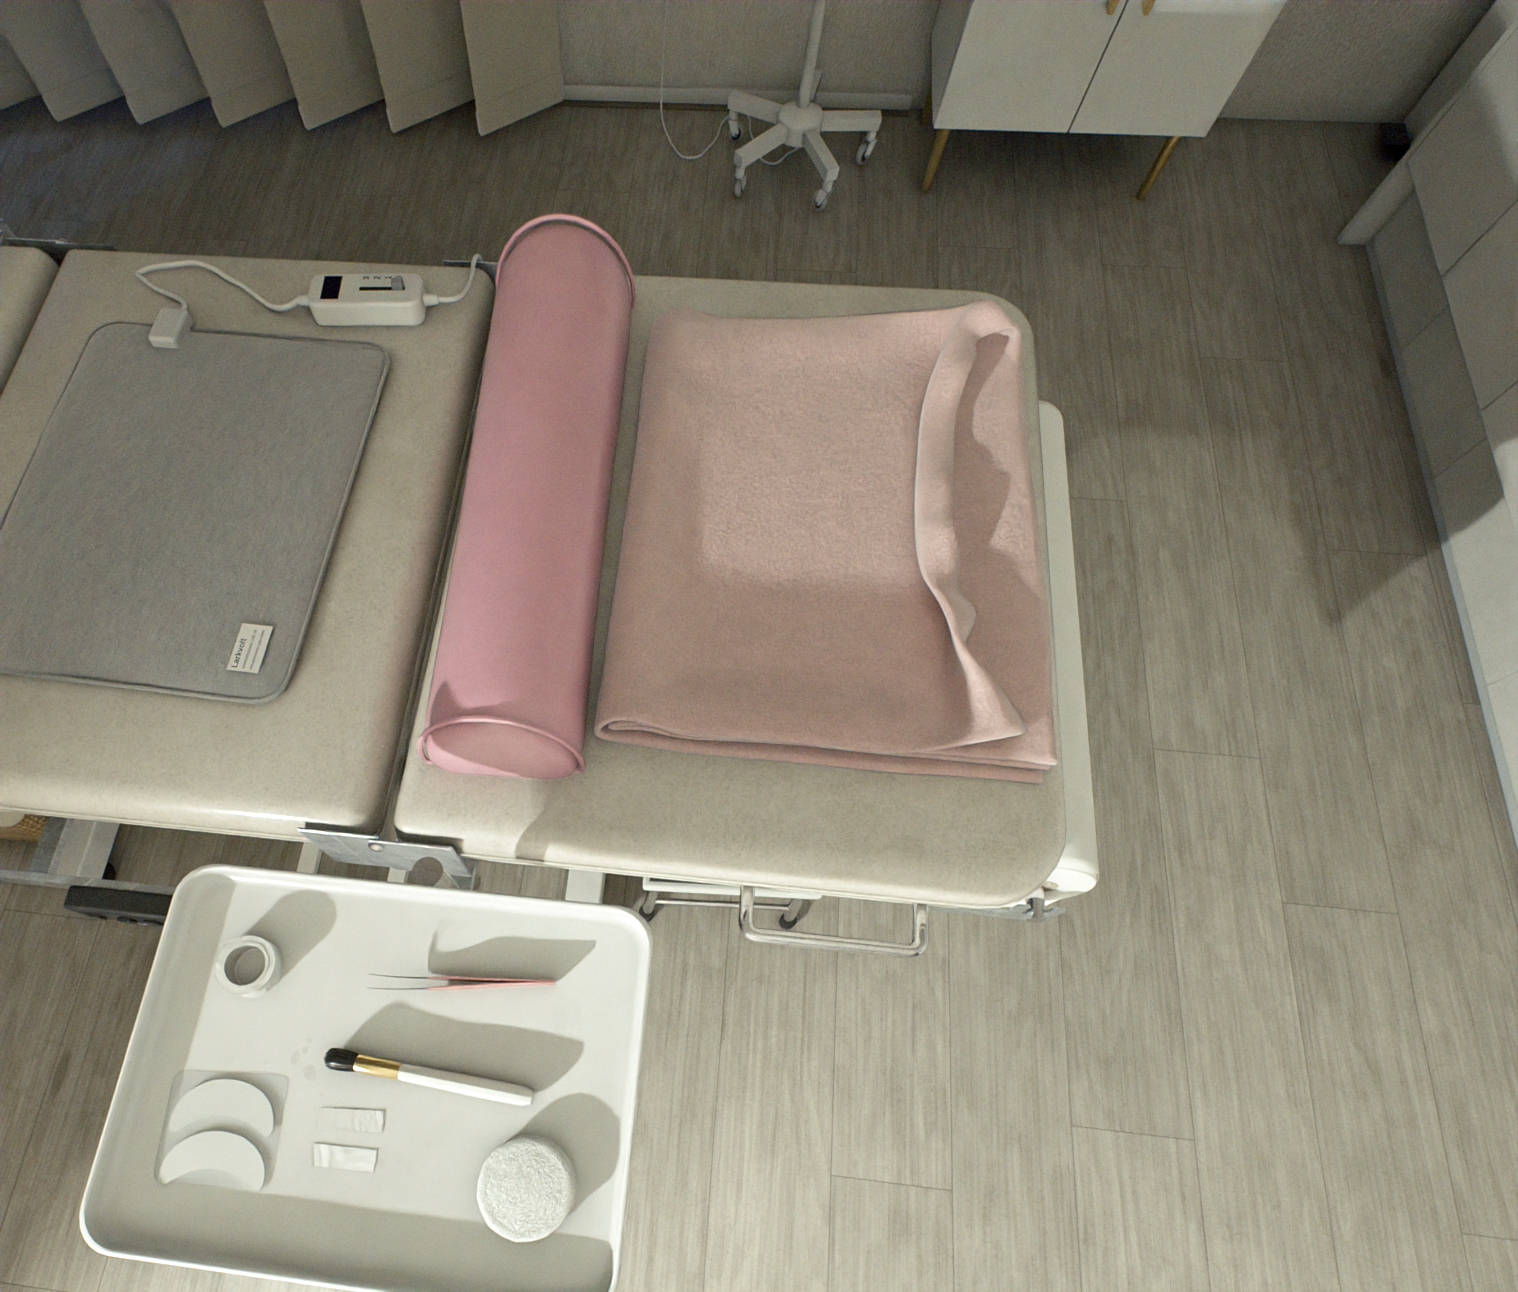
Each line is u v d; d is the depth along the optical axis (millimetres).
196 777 614
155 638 643
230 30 1713
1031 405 699
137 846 1312
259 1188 415
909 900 596
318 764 613
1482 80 1352
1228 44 1411
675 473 659
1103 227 1673
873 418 679
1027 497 642
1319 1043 1143
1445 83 1615
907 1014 1178
